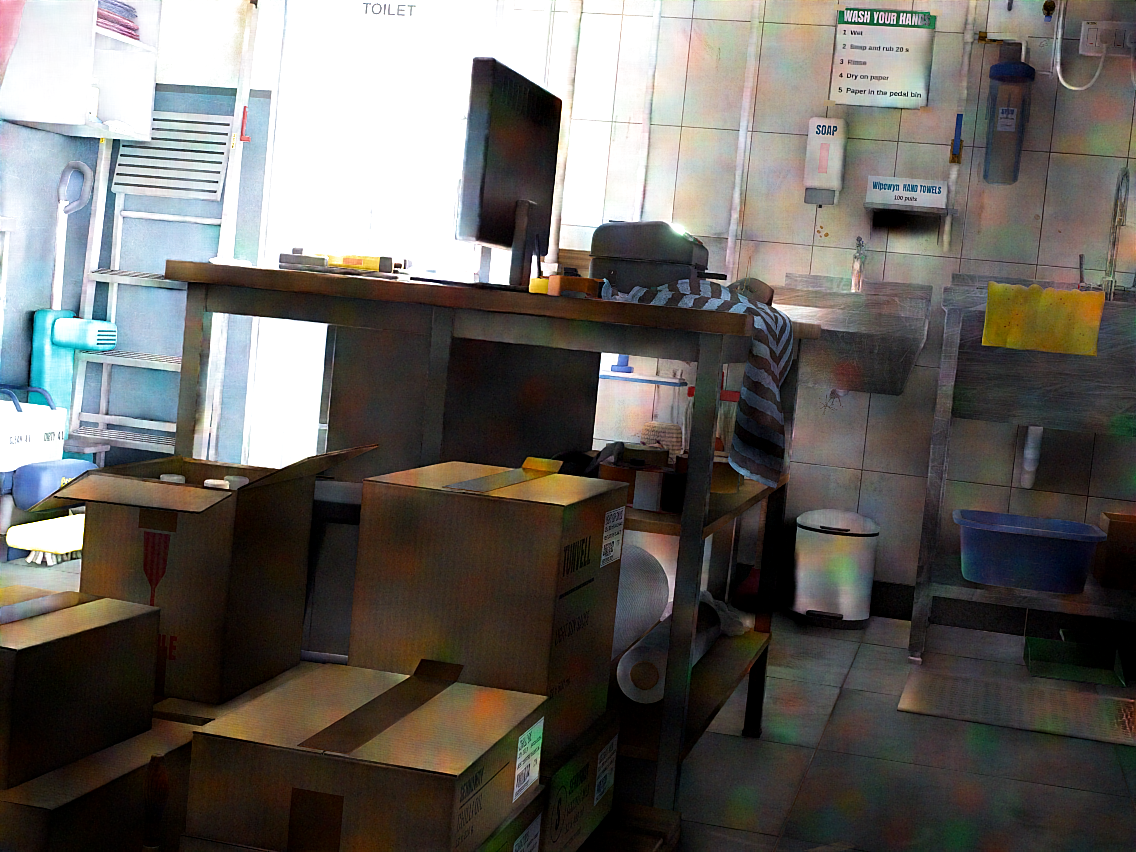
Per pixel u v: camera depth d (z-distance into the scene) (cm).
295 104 483.4
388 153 477.0
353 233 480.9
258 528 193.4
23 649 150.7
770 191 450.2
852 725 321.7
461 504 174.5
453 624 175.3
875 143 442.6
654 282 278.3
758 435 215.3
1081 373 373.5
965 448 440.7
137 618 170.1
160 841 157.7
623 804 208.7
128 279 483.4
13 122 451.0
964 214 437.8
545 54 458.3
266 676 201.2
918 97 438.8
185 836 144.2
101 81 474.5
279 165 485.7
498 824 154.0
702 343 209.9
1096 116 428.2
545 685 173.0
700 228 455.6
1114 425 372.3
